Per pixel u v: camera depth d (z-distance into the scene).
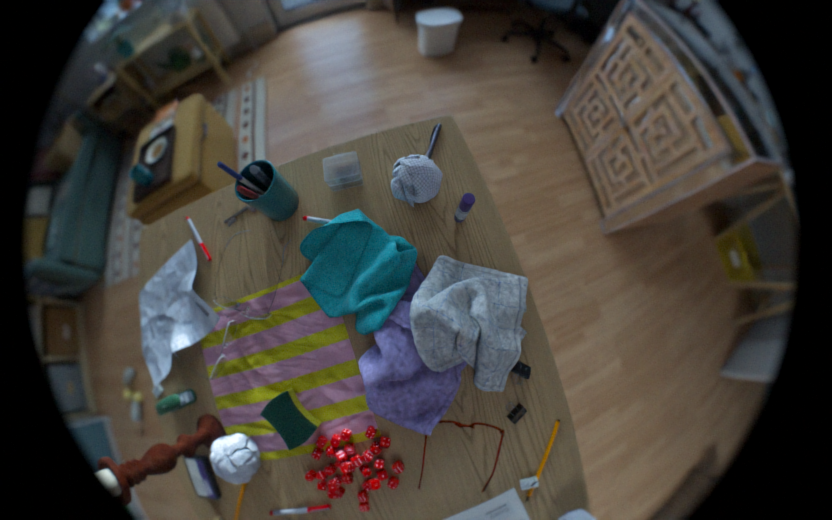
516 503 0.302
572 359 1.034
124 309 1.089
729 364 0.899
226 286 0.409
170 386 0.353
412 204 0.406
